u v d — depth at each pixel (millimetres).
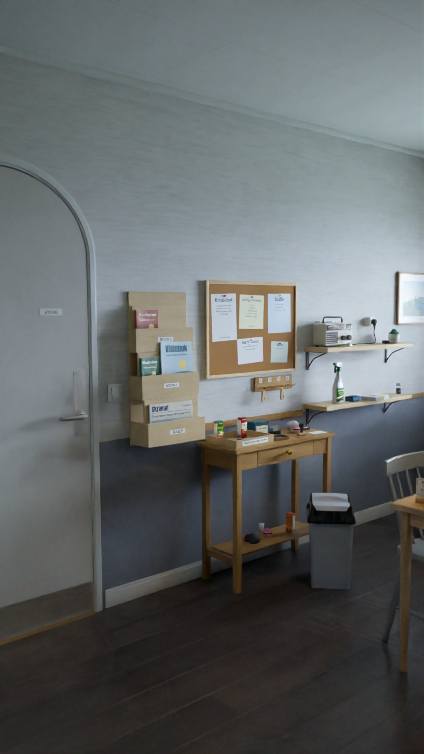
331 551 3857
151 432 3563
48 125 3258
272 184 4243
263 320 4256
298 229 4421
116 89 3483
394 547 4555
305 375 4561
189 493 3979
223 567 4179
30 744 2508
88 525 3538
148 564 3822
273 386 4351
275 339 4336
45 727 2609
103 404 3561
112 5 2667
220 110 3934
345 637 3313
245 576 4073
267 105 3988
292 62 3293
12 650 3200
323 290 4620
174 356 3733
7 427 3215
